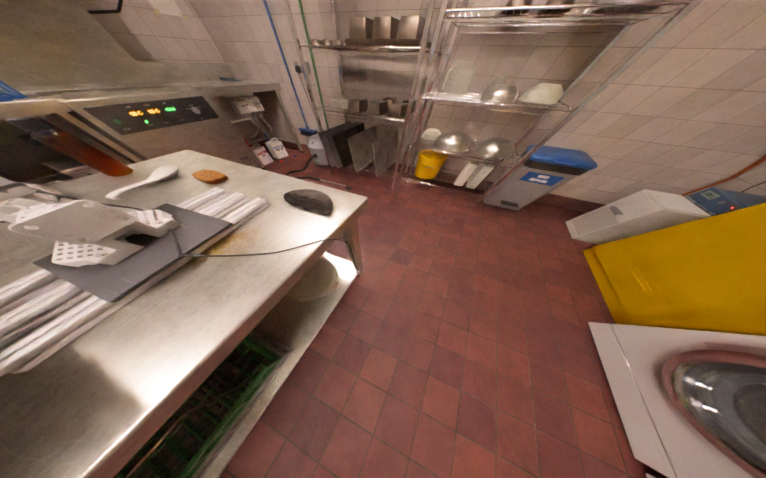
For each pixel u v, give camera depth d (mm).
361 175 1959
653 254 881
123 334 155
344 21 1090
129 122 1000
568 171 1089
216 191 290
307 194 270
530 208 1602
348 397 667
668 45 760
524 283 1044
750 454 424
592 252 1178
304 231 253
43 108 792
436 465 561
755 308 583
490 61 1001
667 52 775
